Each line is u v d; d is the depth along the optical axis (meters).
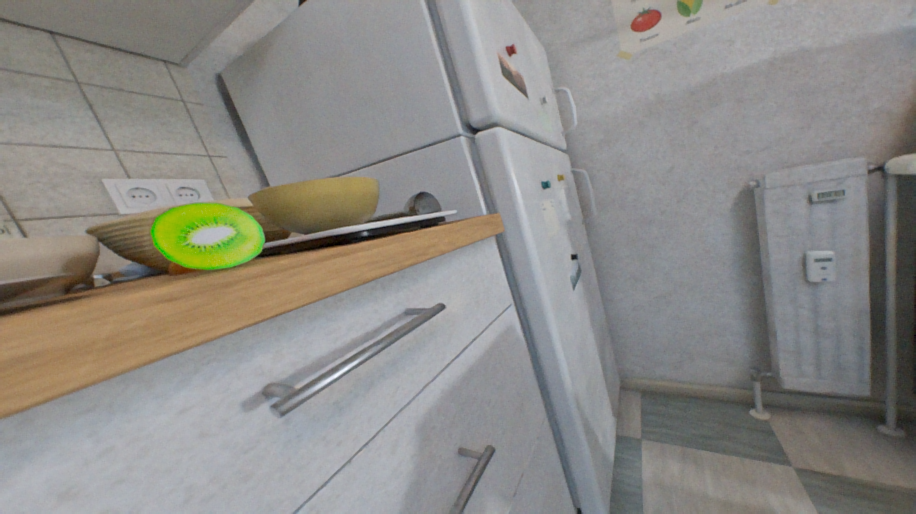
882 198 0.689
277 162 0.718
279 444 0.180
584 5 0.811
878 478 0.669
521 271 0.527
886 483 0.656
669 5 0.739
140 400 0.136
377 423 0.241
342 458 0.212
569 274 0.687
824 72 0.666
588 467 0.607
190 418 0.149
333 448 0.208
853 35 0.633
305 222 0.318
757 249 0.819
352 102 0.567
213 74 0.731
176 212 0.183
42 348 0.105
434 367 0.309
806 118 0.700
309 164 0.672
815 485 0.678
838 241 0.678
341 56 0.545
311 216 0.313
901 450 0.719
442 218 0.352
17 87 0.487
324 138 0.628
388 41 0.497
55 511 0.114
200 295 0.143
